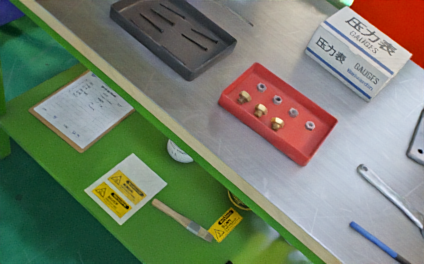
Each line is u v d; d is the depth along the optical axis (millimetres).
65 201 1544
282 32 1050
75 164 1384
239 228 1408
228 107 849
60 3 907
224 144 810
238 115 845
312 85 969
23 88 1768
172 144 1461
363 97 985
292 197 782
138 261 1491
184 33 949
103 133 1474
